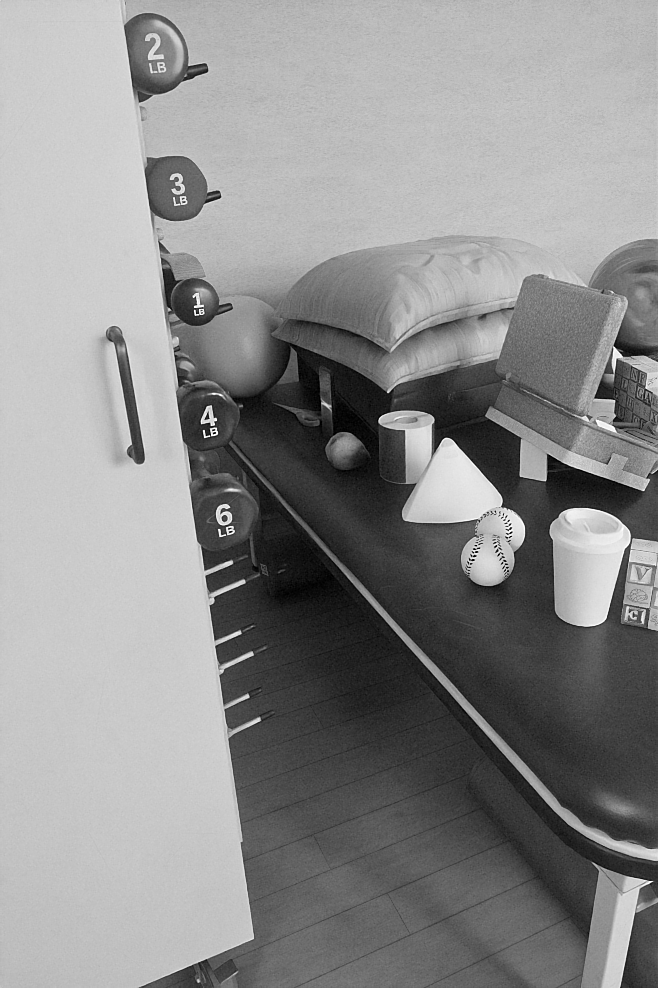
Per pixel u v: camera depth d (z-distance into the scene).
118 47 0.528
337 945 1.093
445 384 1.467
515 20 2.084
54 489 0.630
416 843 1.245
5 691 0.683
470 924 1.112
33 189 0.540
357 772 1.394
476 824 1.274
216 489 0.769
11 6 0.495
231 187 1.958
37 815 0.748
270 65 1.883
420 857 1.221
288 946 1.096
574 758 0.741
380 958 1.072
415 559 1.097
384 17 1.945
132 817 0.796
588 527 0.897
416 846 1.240
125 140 0.552
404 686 1.606
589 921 1.077
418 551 1.117
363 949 1.086
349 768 1.404
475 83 2.107
